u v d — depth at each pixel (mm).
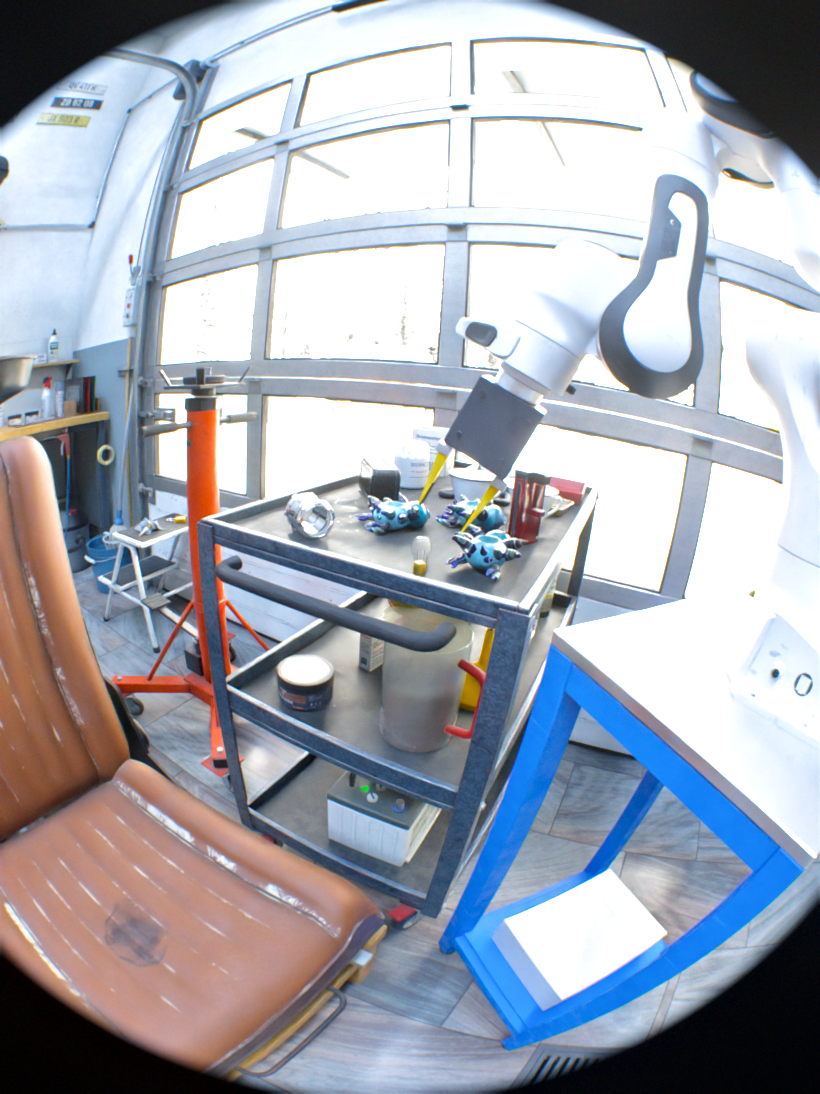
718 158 266
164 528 1833
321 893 466
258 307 1607
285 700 828
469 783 598
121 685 1371
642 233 945
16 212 1534
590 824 1115
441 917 848
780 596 329
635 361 340
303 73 1187
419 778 645
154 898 433
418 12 876
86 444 2541
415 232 1261
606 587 1289
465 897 651
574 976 473
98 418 2220
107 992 239
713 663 407
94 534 2702
